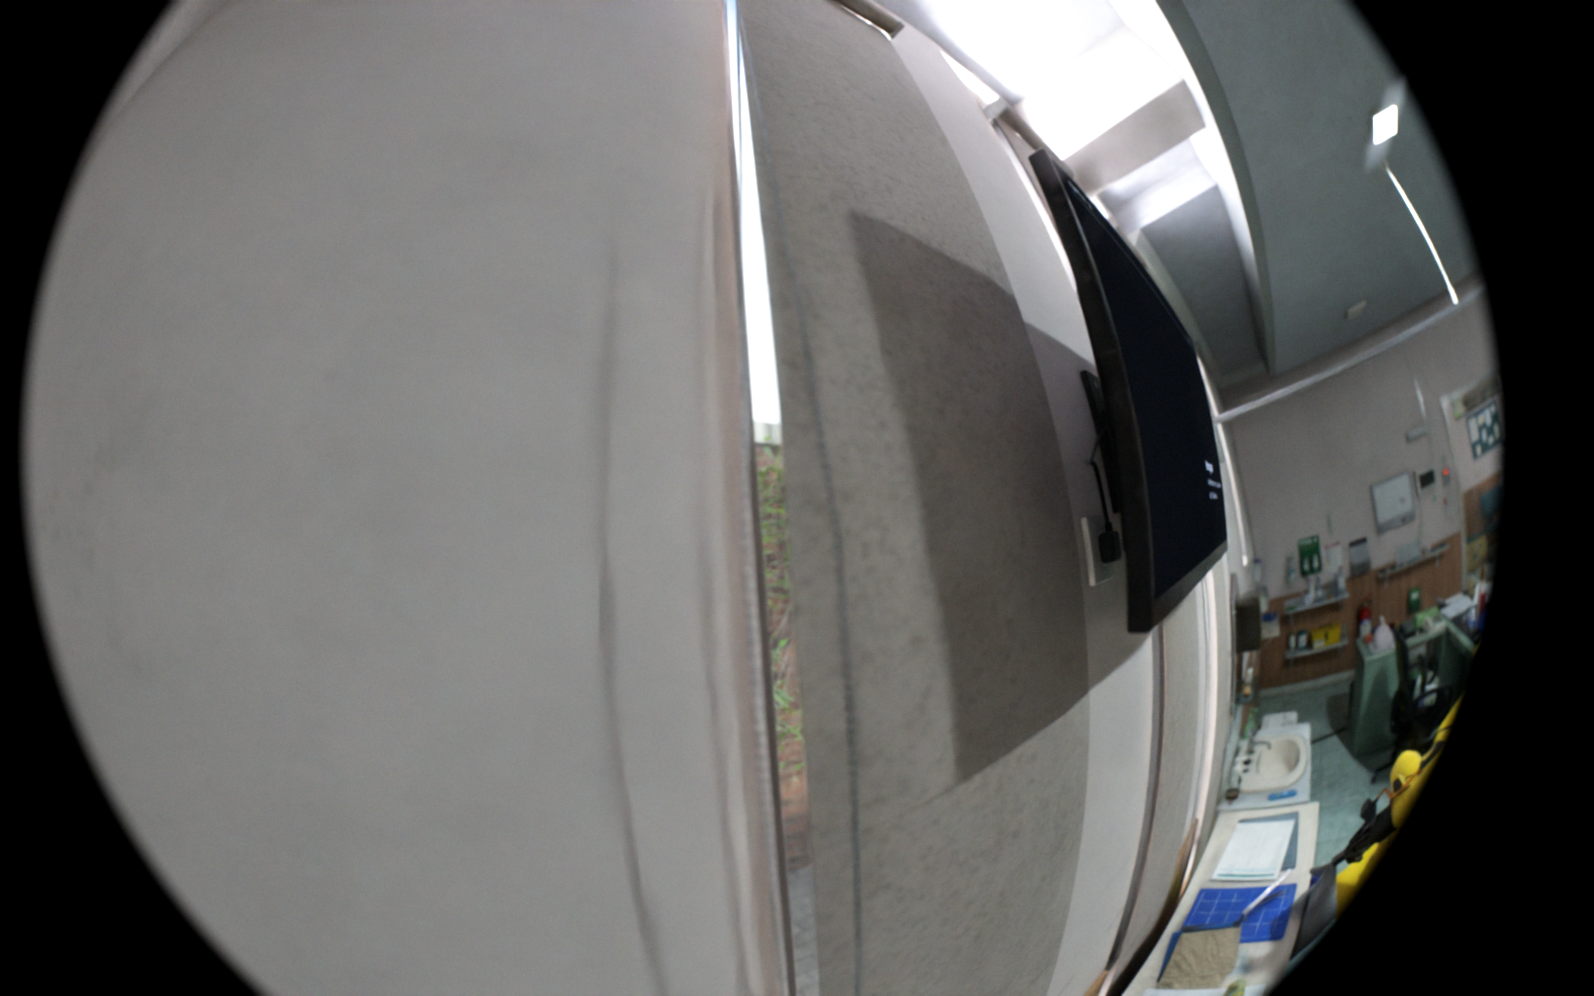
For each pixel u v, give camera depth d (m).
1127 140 0.969
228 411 0.132
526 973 0.117
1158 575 0.273
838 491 0.277
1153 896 0.431
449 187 0.225
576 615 0.207
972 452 0.357
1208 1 0.353
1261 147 0.678
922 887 0.219
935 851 0.233
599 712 0.197
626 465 0.241
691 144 0.338
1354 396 1.837
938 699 0.271
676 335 0.279
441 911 0.115
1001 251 0.593
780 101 0.389
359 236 0.189
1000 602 0.327
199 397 0.121
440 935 0.107
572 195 0.269
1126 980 0.345
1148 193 1.493
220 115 0.120
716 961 0.166
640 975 0.144
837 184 0.381
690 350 0.281
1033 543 0.374
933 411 0.345
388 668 0.153
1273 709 2.016
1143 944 0.398
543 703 0.185
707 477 0.263
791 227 0.330
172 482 0.103
